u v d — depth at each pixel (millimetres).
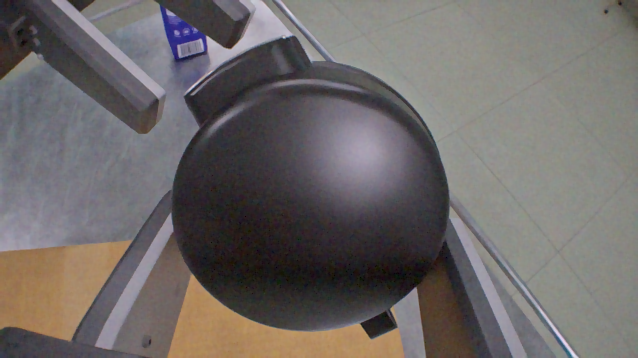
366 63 1721
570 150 1608
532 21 2007
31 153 438
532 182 1512
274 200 75
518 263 1348
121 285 74
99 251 389
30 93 479
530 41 1921
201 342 359
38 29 107
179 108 485
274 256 80
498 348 70
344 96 73
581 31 2033
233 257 81
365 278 85
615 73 1899
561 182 1525
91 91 120
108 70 107
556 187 1512
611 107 1768
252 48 85
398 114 76
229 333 366
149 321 80
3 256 373
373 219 79
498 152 1563
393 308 390
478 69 1774
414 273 88
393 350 371
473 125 1615
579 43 1974
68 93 483
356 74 92
